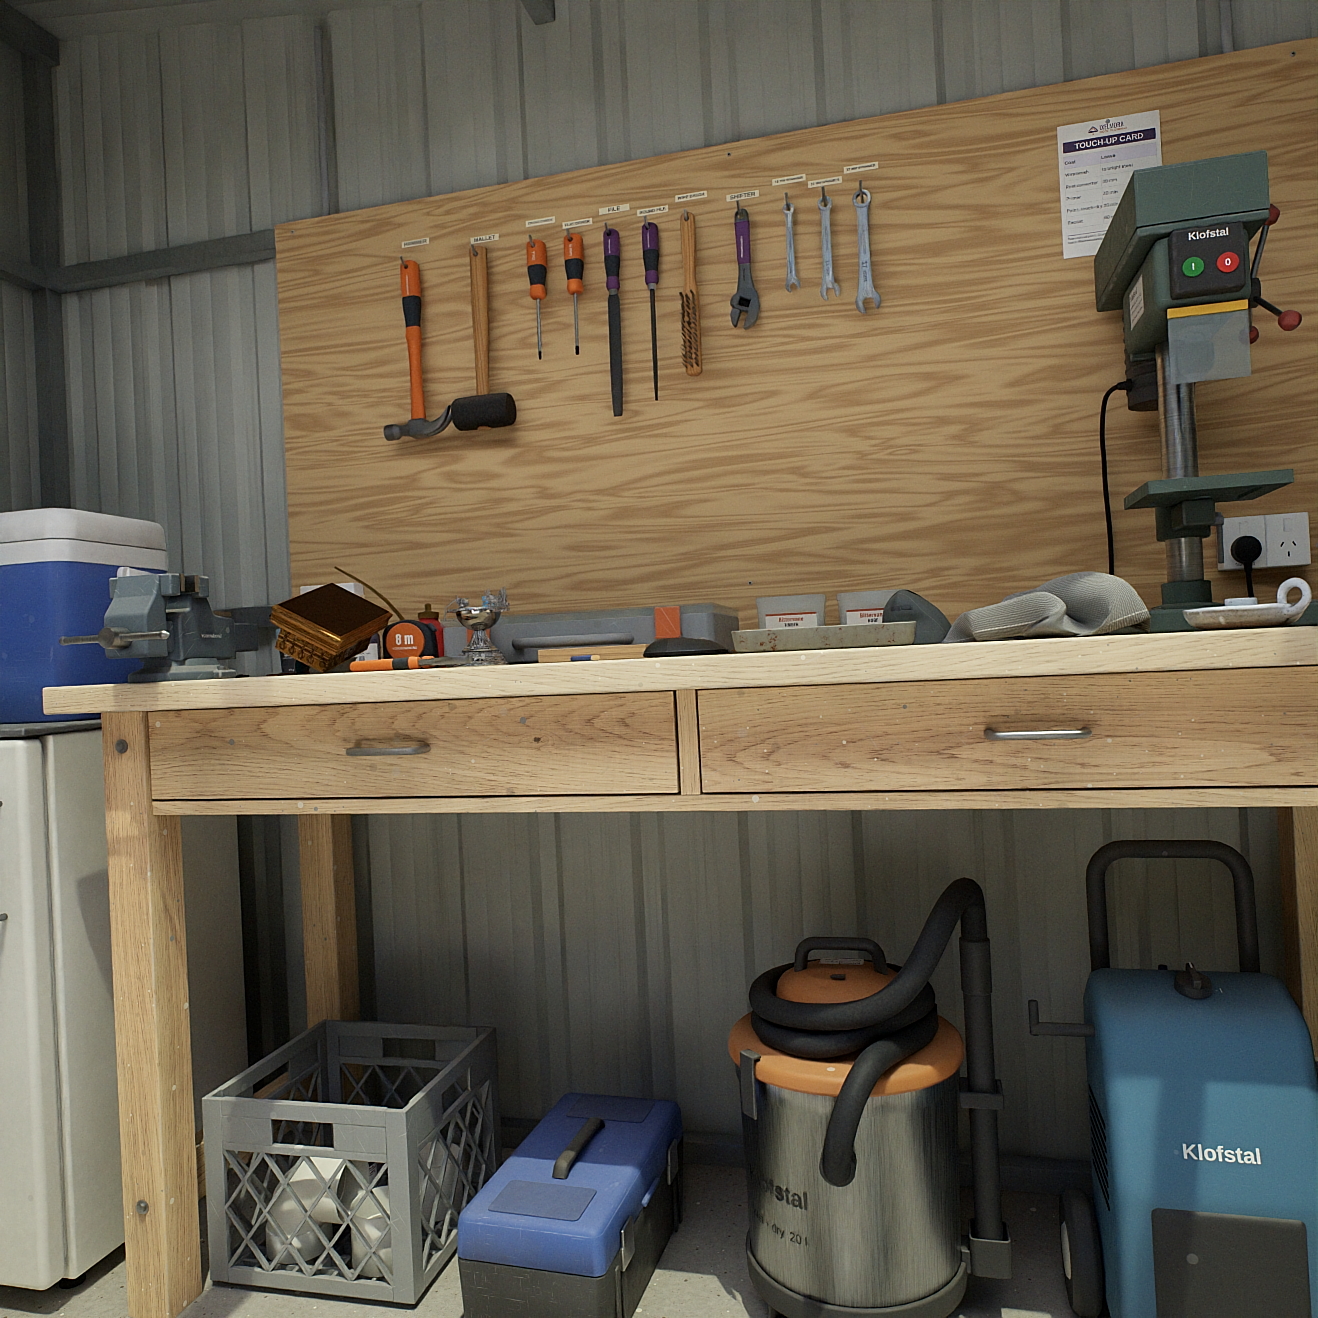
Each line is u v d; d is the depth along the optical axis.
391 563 1.938
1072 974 1.679
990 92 1.703
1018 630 1.155
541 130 1.910
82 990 1.529
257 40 2.068
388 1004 2.006
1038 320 1.635
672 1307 1.411
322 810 1.373
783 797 1.212
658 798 1.252
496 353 1.879
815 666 1.139
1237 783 1.082
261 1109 1.483
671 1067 1.866
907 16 1.738
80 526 1.640
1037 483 1.637
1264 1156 1.158
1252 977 1.269
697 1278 1.474
